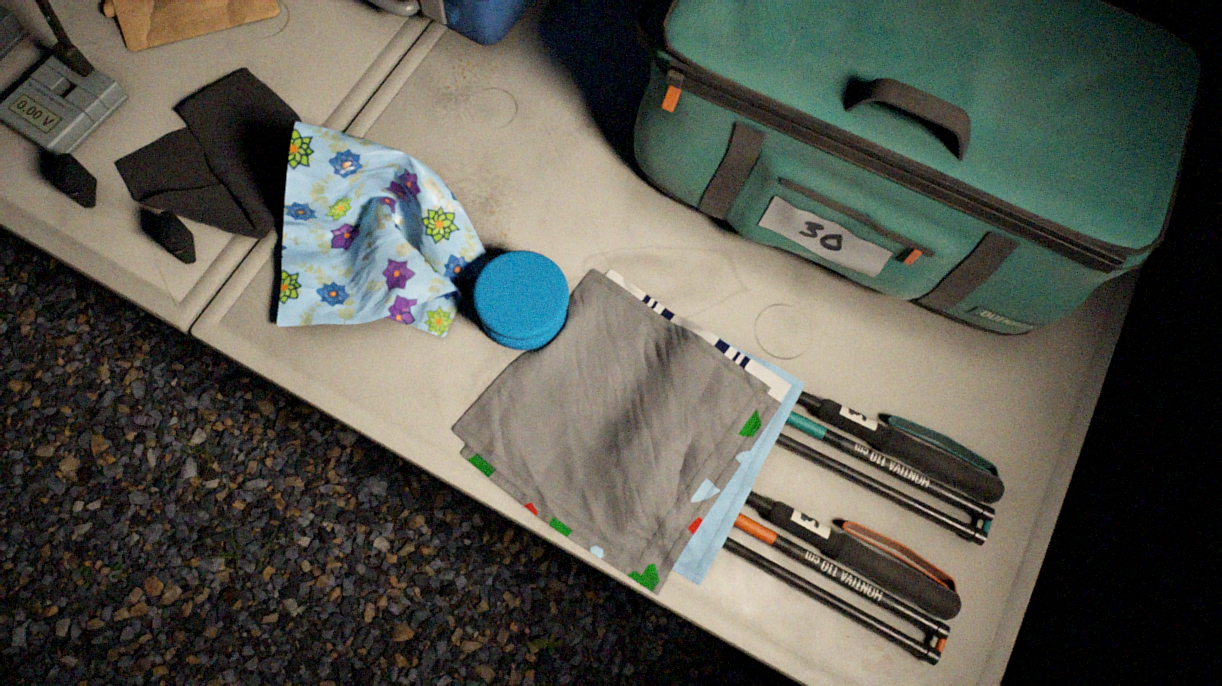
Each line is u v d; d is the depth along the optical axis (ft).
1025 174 2.290
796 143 2.426
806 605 2.572
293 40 3.174
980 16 2.452
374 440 2.689
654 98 2.631
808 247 2.737
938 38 2.427
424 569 4.888
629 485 2.575
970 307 2.732
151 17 3.114
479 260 2.806
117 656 4.646
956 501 2.641
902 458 2.688
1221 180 6.152
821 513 2.672
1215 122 6.307
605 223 2.981
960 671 2.531
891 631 2.493
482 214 2.966
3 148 2.951
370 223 2.793
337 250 2.877
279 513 4.951
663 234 2.979
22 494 4.888
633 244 2.959
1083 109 2.383
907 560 2.636
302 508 4.970
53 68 2.962
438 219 2.763
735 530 2.638
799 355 2.851
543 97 3.148
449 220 2.771
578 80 3.183
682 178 2.813
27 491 4.903
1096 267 2.296
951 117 2.202
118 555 4.804
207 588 4.787
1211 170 6.166
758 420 2.681
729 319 2.882
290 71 3.125
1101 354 2.917
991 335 2.918
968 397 2.834
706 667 4.790
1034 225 2.266
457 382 2.752
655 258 2.945
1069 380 2.876
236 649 4.680
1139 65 2.446
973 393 2.840
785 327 2.884
